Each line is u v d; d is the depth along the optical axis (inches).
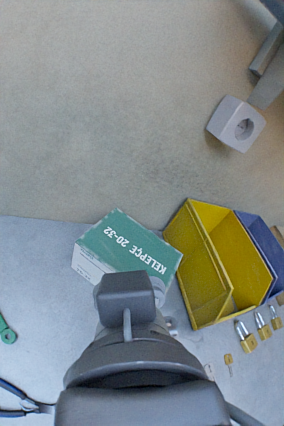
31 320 8.05
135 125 9.71
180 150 11.75
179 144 11.36
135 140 10.46
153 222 17.13
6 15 3.05
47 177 10.71
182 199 15.62
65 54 5.79
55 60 5.86
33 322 8.03
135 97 8.43
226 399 8.30
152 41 6.23
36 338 7.51
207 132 11.03
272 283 12.68
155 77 7.76
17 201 11.31
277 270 16.95
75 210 13.57
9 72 5.39
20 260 10.06
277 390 9.34
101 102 8.20
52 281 10.25
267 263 13.42
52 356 7.25
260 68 6.88
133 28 5.56
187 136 11.00
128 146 10.67
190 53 6.94
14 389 4.82
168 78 7.91
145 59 6.92
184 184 14.30
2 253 9.68
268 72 6.81
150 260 10.88
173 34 6.05
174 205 15.98
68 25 4.72
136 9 4.79
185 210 14.79
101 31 5.38
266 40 5.90
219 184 15.24
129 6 4.62
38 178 10.55
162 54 6.84
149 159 11.77
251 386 9.39
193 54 6.99
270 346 12.83
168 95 8.68
